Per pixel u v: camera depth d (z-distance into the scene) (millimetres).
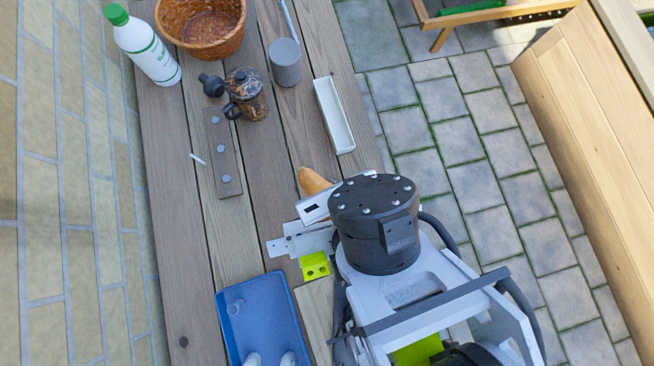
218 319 566
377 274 168
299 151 662
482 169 1550
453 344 187
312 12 760
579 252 1473
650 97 1082
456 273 155
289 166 651
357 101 704
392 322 126
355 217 150
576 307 1403
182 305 567
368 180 190
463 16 1445
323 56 728
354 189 182
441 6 1805
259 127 670
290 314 573
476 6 1745
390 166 1517
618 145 1246
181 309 565
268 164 649
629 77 1144
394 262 163
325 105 692
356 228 153
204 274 583
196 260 589
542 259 1451
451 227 1459
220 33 721
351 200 169
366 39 1703
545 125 1583
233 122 669
